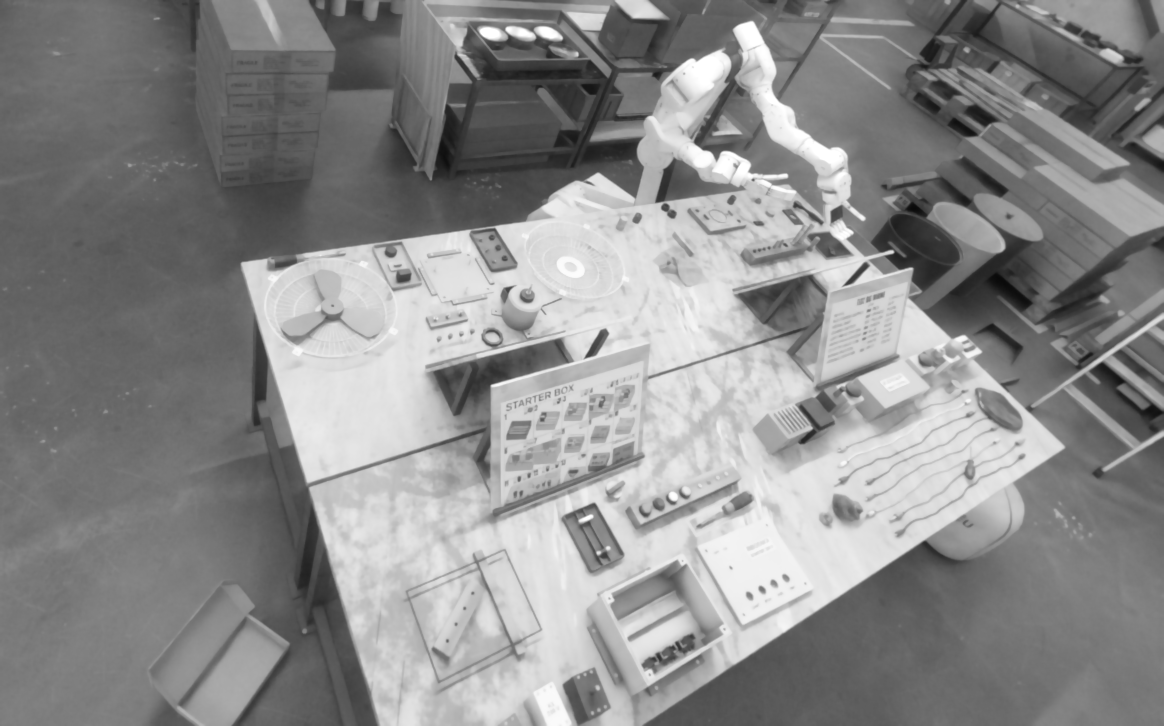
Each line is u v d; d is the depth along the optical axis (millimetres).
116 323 2538
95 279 2650
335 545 1415
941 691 2380
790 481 1861
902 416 2172
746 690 2203
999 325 4060
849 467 1956
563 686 1338
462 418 1721
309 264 1952
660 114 2624
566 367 1551
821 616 2461
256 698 1838
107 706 1742
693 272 2402
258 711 1819
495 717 1271
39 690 1729
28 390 2269
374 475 1548
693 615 1510
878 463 1997
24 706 1699
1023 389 3772
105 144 3197
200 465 2246
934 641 2512
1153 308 3821
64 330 2460
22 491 2046
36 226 2754
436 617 1368
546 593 1462
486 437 1564
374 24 4768
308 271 1932
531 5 5770
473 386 1801
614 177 4192
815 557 1709
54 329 2452
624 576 1537
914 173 5438
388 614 1348
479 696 1289
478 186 3750
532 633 1379
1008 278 4383
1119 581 2962
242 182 3232
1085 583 2902
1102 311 4652
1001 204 4139
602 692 1296
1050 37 8082
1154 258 5519
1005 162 4430
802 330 2384
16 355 2344
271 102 2982
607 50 3786
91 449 2188
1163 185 6864
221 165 3087
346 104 3971
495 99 3900
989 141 4623
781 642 2350
